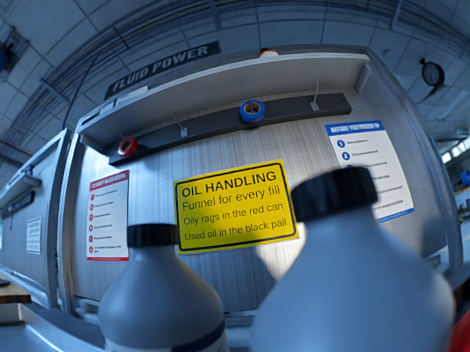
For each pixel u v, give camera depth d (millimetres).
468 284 85
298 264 63
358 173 54
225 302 369
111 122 486
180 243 423
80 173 594
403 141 360
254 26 1043
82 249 496
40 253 556
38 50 635
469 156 2305
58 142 703
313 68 383
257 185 421
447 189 255
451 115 1665
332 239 56
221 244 402
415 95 1536
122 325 70
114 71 1225
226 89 453
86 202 542
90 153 608
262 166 430
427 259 321
